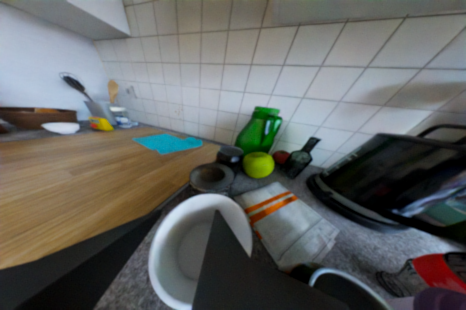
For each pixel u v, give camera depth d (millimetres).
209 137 560
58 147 301
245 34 310
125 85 577
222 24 318
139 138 438
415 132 286
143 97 588
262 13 278
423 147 148
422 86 246
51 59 447
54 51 446
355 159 214
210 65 385
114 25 388
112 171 240
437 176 144
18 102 424
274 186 270
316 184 277
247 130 319
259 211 197
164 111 583
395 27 222
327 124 347
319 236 171
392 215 162
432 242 189
